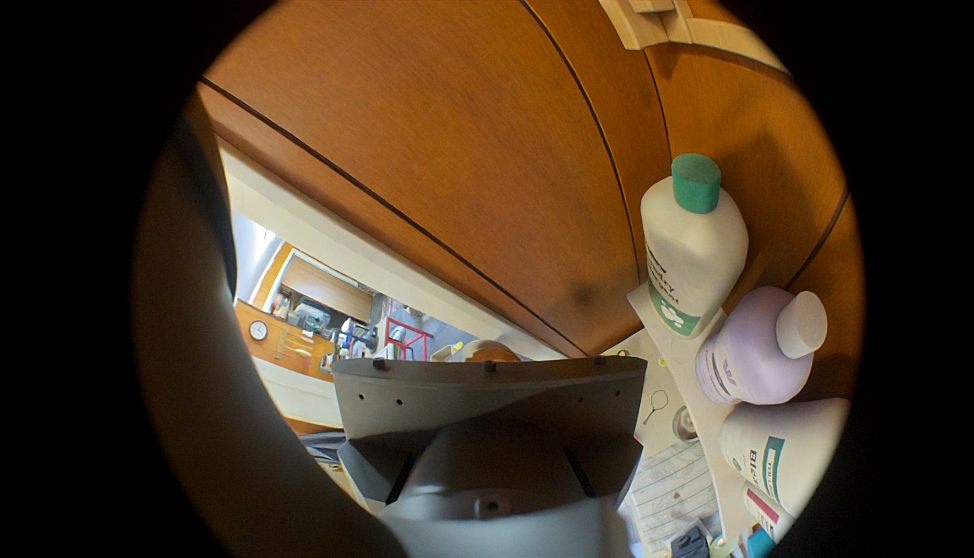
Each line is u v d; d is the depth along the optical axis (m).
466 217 0.208
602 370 0.062
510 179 0.186
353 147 0.125
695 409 0.215
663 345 0.285
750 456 0.078
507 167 0.176
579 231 0.255
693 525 0.211
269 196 0.109
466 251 0.240
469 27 0.074
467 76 0.107
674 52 0.059
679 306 0.198
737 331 0.105
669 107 0.123
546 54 0.098
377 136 0.126
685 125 0.122
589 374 0.059
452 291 0.271
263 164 0.094
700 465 0.306
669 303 0.219
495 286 0.298
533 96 0.128
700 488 0.270
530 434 0.059
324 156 0.120
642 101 0.130
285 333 1.774
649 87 0.116
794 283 0.073
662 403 0.455
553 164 0.181
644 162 0.188
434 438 0.061
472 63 0.099
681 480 0.319
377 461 0.055
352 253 0.186
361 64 0.076
